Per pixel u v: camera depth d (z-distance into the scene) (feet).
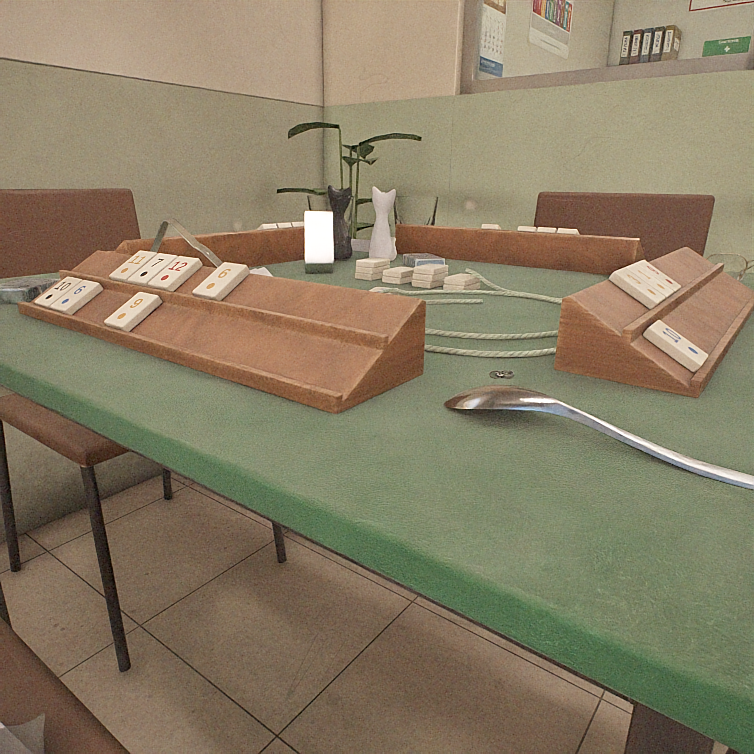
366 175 6.365
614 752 3.000
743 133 4.241
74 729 1.485
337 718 3.175
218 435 0.953
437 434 0.964
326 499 0.766
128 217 4.338
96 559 4.477
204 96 5.285
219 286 1.444
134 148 4.864
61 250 3.979
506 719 3.179
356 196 5.582
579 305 1.228
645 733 0.655
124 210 4.309
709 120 4.345
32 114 4.206
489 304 1.981
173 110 5.072
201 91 5.250
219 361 1.219
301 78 6.157
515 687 3.380
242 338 1.297
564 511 0.743
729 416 1.050
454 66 5.448
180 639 3.708
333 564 4.444
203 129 5.347
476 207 5.668
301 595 4.110
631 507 0.753
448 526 0.708
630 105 4.637
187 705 3.245
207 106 5.331
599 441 0.944
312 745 3.023
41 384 1.207
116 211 4.261
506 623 0.611
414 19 5.569
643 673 0.528
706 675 0.500
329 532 0.752
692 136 4.437
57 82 4.293
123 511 5.123
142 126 4.879
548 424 1.008
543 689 3.368
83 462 3.014
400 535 0.690
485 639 3.732
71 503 5.073
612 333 1.201
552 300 2.008
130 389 1.156
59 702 1.561
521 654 3.616
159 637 3.723
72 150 4.475
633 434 0.971
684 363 1.210
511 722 3.161
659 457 0.871
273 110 5.948
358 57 6.053
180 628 3.799
